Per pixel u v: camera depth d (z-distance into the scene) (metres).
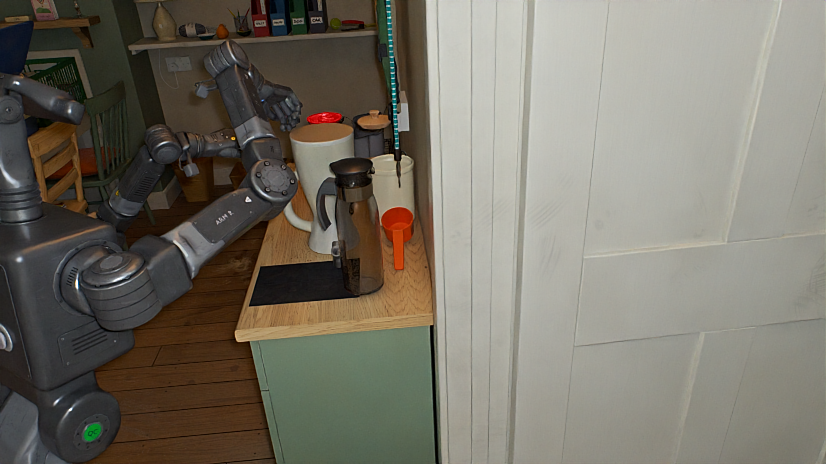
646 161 0.918
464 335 1.076
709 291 1.040
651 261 0.995
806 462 1.314
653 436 1.215
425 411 1.328
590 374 1.113
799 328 1.122
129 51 3.403
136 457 1.980
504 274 1.021
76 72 3.283
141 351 2.490
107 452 2.005
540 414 1.132
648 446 1.227
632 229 0.974
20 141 0.920
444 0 0.805
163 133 1.331
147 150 1.349
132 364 2.417
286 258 1.424
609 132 0.888
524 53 0.857
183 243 0.943
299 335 1.193
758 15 0.832
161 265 0.896
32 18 3.183
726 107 0.892
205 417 2.130
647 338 1.088
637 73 0.851
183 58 3.693
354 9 3.673
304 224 1.472
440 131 0.895
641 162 0.918
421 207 1.481
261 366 1.232
